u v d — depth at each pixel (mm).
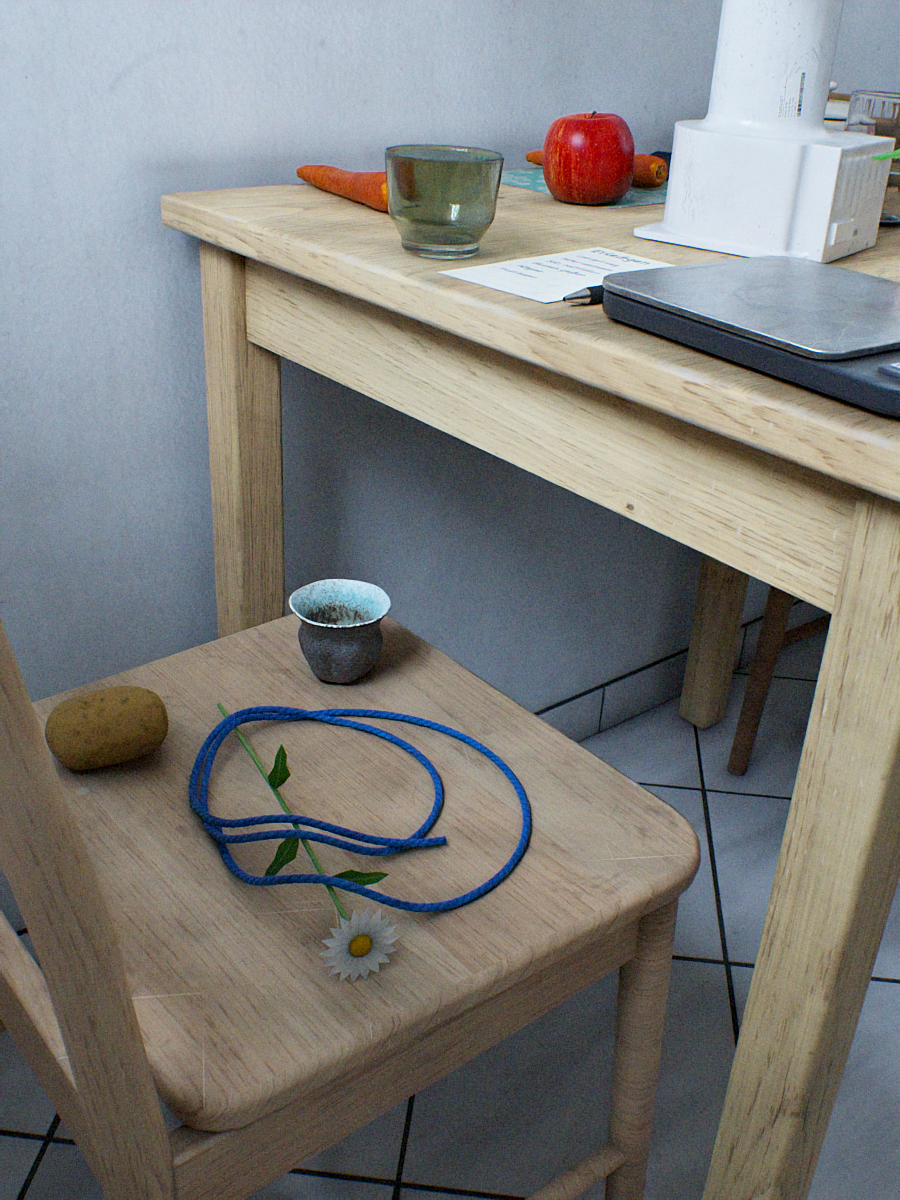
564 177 954
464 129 1119
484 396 743
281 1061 567
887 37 1465
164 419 1037
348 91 1027
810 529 577
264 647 911
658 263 781
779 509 588
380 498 1231
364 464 1200
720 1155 731
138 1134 509
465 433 767
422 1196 1003
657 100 1261
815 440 520
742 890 1366
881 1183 1033
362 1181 1014
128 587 1080
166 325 1004
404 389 806
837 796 588
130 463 1033
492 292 689
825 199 782
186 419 1051
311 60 994
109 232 942
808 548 581
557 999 700
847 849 592
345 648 841
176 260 987
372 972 620
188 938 635
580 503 1436
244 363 963
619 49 1201
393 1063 617
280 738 805
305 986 609
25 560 1005
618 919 675
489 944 642
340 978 608
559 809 751
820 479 565
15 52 847
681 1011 1199
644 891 688
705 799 1519
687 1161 1045
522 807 744
